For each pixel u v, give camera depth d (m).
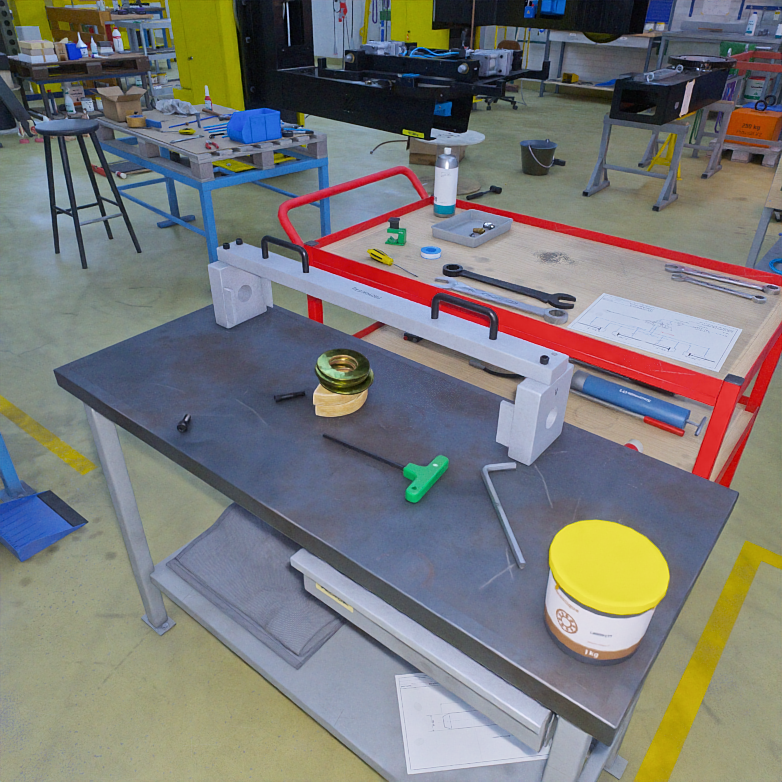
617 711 0.735
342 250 1.690
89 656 1.682
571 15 6.026
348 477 1.064
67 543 2.006
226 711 1.564
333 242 1.735
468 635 0.818
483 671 0.880
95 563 1.941
